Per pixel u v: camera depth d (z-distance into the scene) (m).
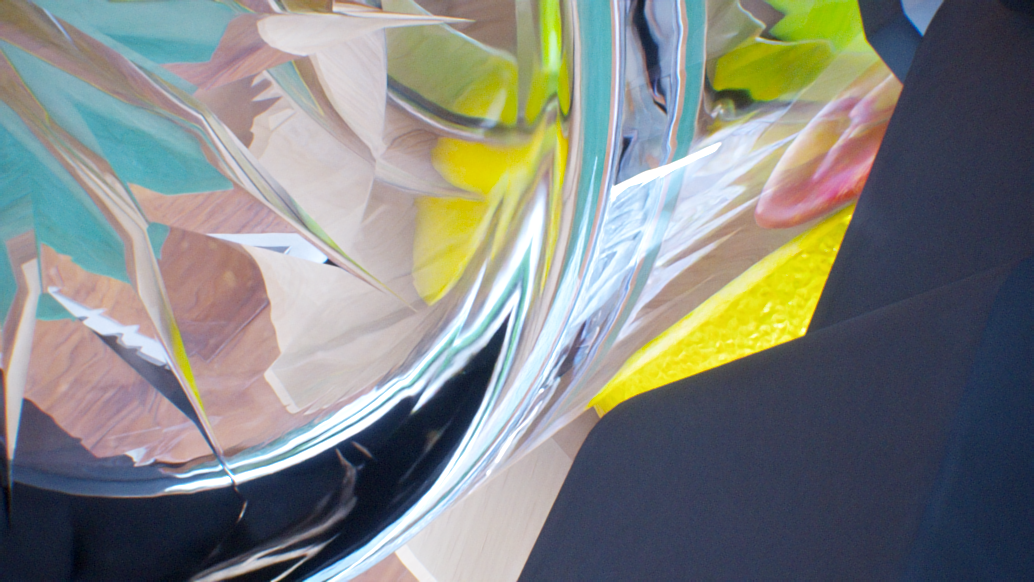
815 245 0.320
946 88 0.067
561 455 0.362
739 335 0.320
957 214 0.061
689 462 0.051
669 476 0.051
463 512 0.345
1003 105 0.064
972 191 0.062
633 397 0.056
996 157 0.062
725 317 0.320
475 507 0.347
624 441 0.053
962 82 0.067
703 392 0.053
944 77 0.068
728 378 0.052
